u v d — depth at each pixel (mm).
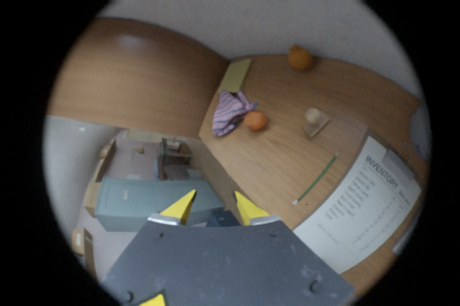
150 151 2665
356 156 151
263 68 358
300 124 258
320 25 108
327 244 149
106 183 830
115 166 1528
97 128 1150
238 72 446
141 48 273
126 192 977
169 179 2162
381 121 106
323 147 212
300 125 257
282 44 260
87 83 156
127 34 176
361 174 137
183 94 542
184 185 1743
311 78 233
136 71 325
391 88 68
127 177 1561
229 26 251
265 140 330
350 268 72
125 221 742
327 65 194
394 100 68
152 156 2545
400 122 63
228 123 436
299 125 259
